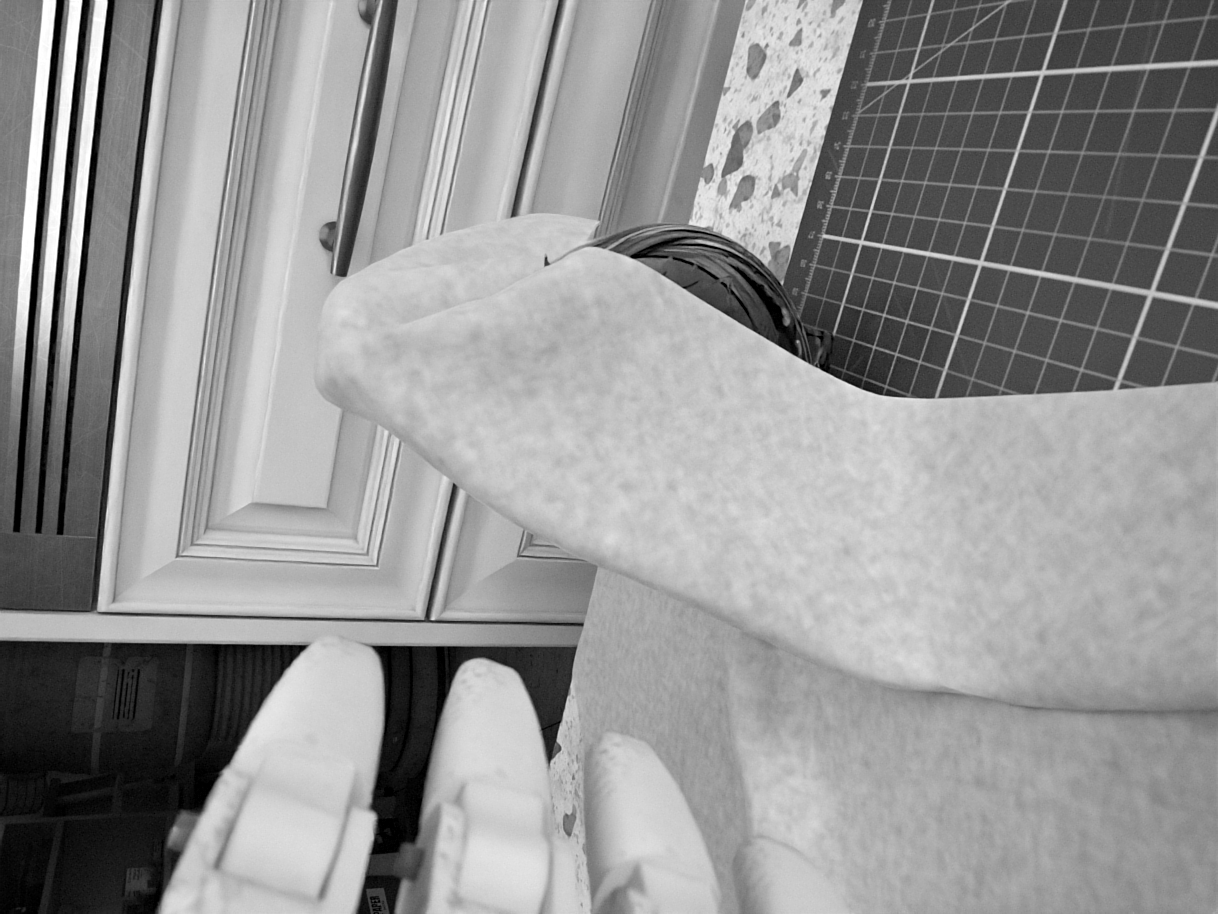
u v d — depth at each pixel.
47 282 0.451
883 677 0.221
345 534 0.580
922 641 0.222
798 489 0.240
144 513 0.515
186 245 0.475
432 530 0.593
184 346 0.491
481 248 0.260
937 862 0.223
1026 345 0.214
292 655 2.749
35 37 0.414
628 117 0.550
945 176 0.244
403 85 0.494
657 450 0.228
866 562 0.234
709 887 0.092
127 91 0.438
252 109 0.465
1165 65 0.189
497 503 0.214
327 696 0.091
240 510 0.541
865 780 0.249
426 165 0.521
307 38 0.468
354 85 0.480
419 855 0.081
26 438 0.473
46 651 2.388
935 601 0.223
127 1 0.425
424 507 0.588
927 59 0.255
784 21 0.329
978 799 0.214
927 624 0.223
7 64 0.413
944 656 0.217
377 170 0.500
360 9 0.465
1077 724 0.193
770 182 0.326
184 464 0.510
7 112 0.420
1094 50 0.205
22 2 0.407
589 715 0.407
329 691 0.092
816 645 0.223
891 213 0.262
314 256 0.502
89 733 2.386
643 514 0.219
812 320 0.290
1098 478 0.192
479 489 0.214
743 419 0.240
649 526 0.219
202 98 0.454
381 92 0.442
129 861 2.910
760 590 0.221
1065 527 0.198
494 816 0.087
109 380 0.481
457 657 2.808
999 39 0.231
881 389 0.258
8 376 0.459
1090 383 0.198
